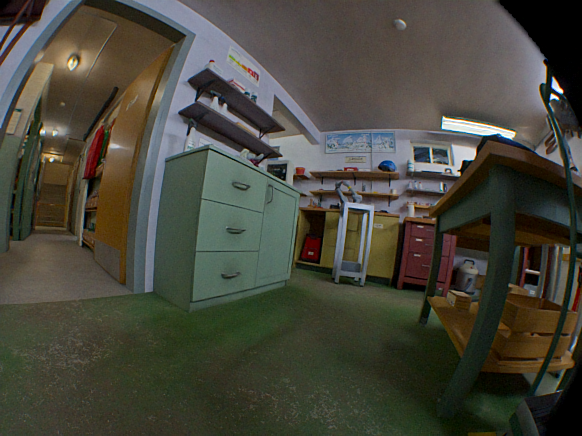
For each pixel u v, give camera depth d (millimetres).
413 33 773
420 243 1962
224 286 1214
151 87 1194
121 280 1281
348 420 398
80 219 2499
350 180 2983
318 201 3197
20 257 1263
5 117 377
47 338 486
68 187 6111
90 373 430
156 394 443
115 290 1160
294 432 372
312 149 3344
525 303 322
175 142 1257
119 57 1431
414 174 2320
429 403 386
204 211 1024
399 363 654
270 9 977
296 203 1817
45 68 1015
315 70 1740
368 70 1506
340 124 2829
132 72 1769
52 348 452
